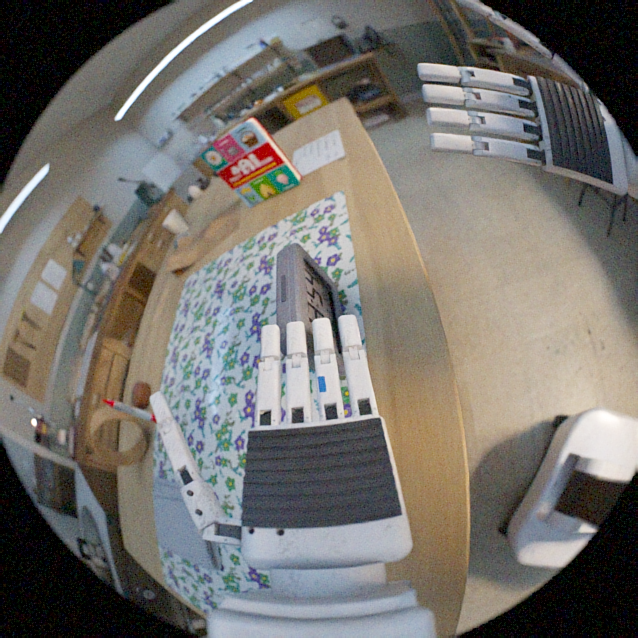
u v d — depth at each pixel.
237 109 2.513
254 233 0.558
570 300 0.834
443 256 1.318
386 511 0.088
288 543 0.081
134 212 2.351
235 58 1.841
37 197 1.068
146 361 0.592
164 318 0.631
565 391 0.711
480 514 0.678
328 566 0.072
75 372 1.253
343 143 0.575
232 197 0.772
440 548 0.152
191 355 0.473
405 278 0.312
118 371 1.369
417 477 0.204
